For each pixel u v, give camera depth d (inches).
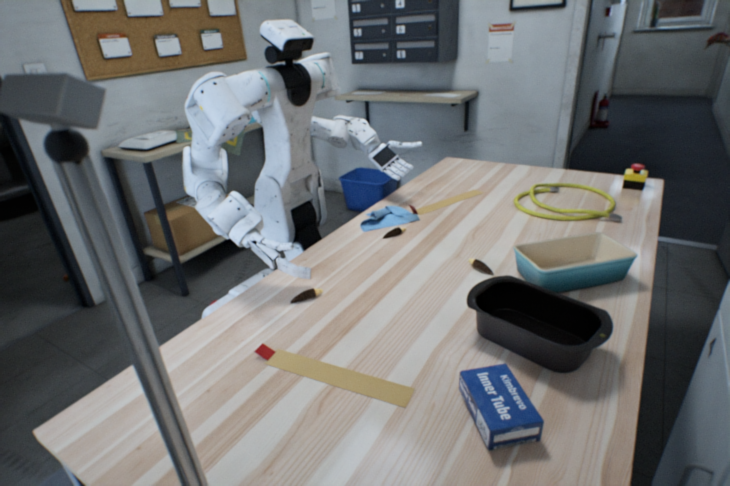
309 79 50.54
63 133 11.75
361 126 62.07
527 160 111.16
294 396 30.75
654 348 71.41
